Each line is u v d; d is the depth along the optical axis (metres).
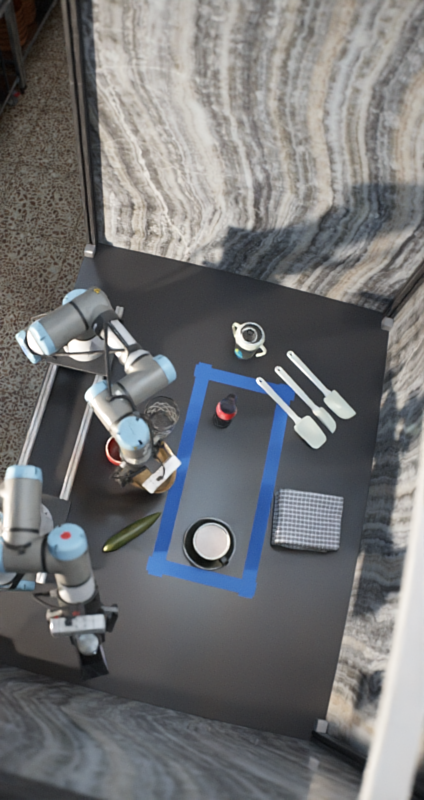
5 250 2.714
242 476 1.607
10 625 1.504
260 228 1.541
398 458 1.430
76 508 1.584
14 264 2.693
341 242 1.499
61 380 1.677
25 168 2.843
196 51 1.065
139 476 1.428
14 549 0.978
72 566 0.981
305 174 1.308
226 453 1.623
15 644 1.492
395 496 1.391
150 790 0.653
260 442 1.631
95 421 1.646
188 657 1.485
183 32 1.029
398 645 0.479
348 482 1.602
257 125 1.209
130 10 1.007
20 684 1.217
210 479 1.604
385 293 1.648
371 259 1.526
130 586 1.531
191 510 1.583
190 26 1.012
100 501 1.589
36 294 2.651
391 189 1.269
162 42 1.063
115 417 1.186
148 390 1.215
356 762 1.132
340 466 1.614
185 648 1.490
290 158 1.274
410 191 1.255
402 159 1.176
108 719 1.077
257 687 1.464
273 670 1.475
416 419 1.368
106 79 1.187
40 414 1.630
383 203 1.319
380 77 1.002
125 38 1.073
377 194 1.298
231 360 1.694
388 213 1.345
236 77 1.102
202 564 1.530
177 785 0.705
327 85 1.058
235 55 1.051
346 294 1.710
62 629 1.001
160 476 1.255
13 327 2.608
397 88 1.013
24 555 0.983
